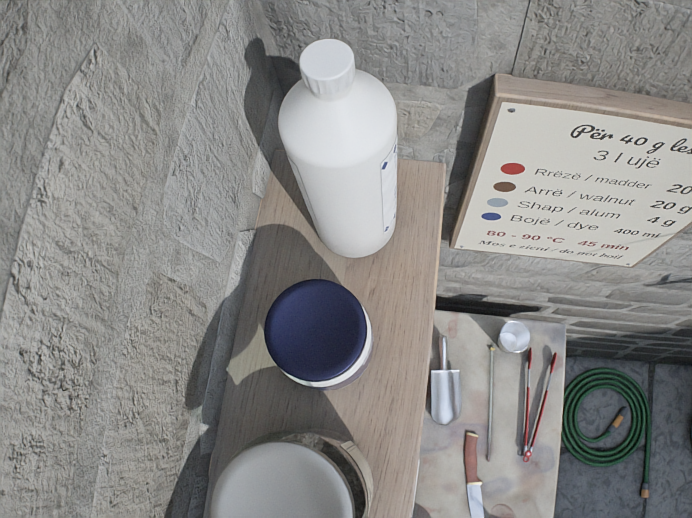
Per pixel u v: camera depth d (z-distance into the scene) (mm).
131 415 300
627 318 1298
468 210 741
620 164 550
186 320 378
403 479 433
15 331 193
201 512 430
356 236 448
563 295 1183
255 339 488
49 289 214
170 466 362
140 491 312
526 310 1359
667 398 1851
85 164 232
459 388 1177
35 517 203
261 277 509
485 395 1185
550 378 1163
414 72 504
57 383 223
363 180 353
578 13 385
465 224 792
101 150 244
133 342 299
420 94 540
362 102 313
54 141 207
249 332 491
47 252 211
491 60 469
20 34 174
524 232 786
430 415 1182
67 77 211
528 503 1088
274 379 474
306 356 394
